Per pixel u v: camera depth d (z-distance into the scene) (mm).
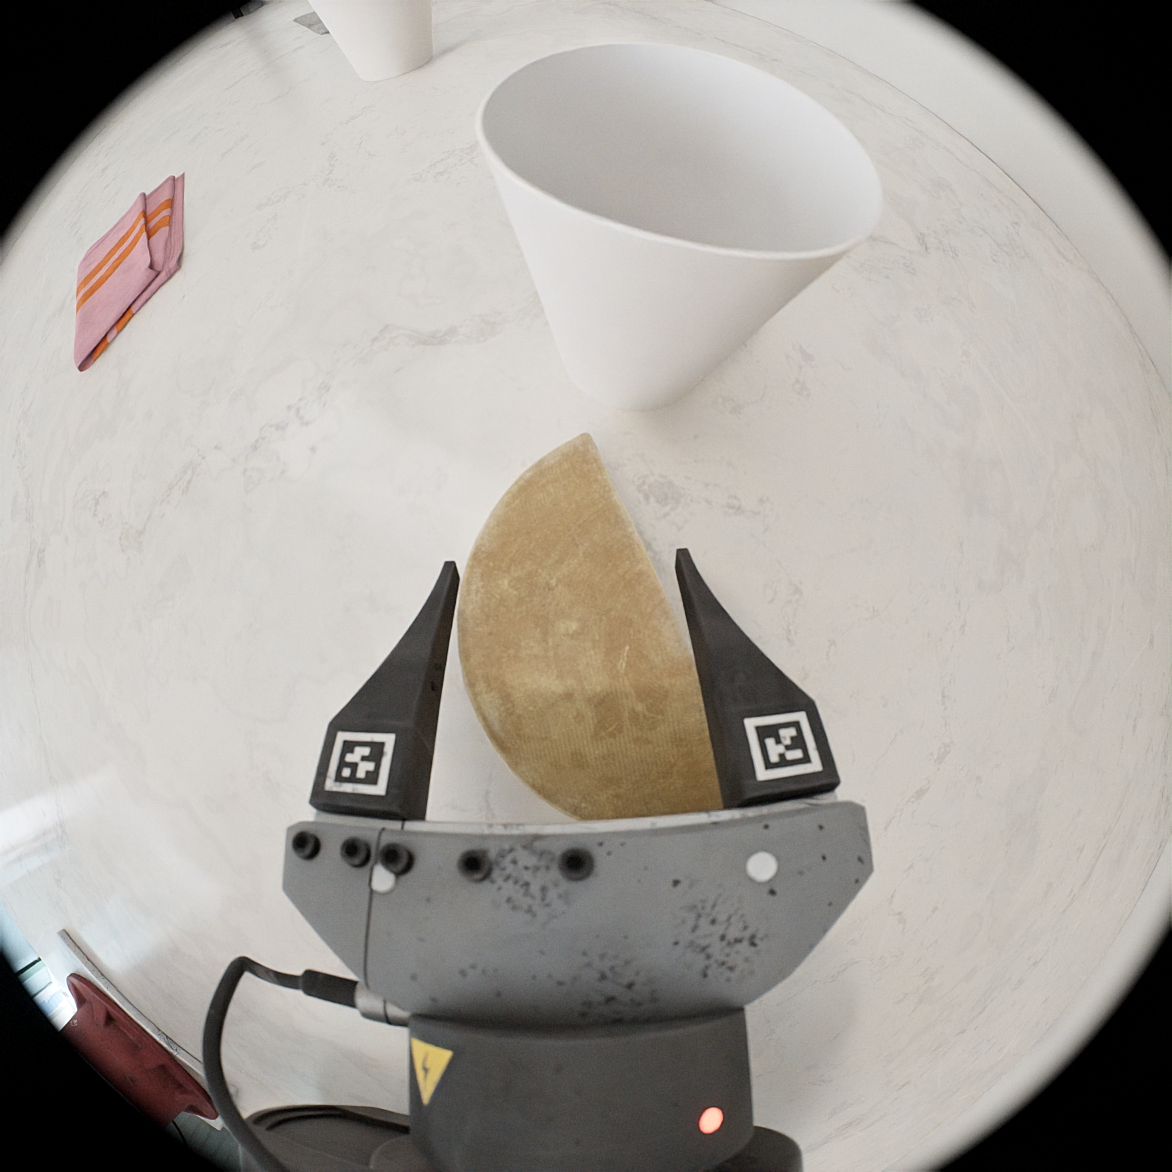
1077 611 179
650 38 175
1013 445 178
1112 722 181
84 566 169
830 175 75
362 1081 171
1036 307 180
